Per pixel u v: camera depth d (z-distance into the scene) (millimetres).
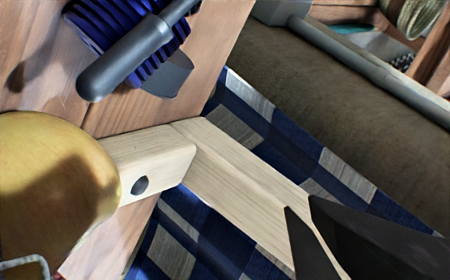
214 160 431
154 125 435
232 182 427
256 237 425
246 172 429
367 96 684
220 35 434
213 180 433
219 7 412
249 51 657
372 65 734
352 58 739
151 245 660
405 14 1934
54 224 267
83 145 288
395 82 721
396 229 162
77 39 321
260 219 421
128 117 402
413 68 1457
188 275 647
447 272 142
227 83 556
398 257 152
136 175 383
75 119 359
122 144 390
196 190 441
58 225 268
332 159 517
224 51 452
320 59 725
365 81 730
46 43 305
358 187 511
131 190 388
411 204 585
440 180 585
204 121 467
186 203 596
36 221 264
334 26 1789
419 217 584
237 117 587
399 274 155
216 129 465
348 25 1883
